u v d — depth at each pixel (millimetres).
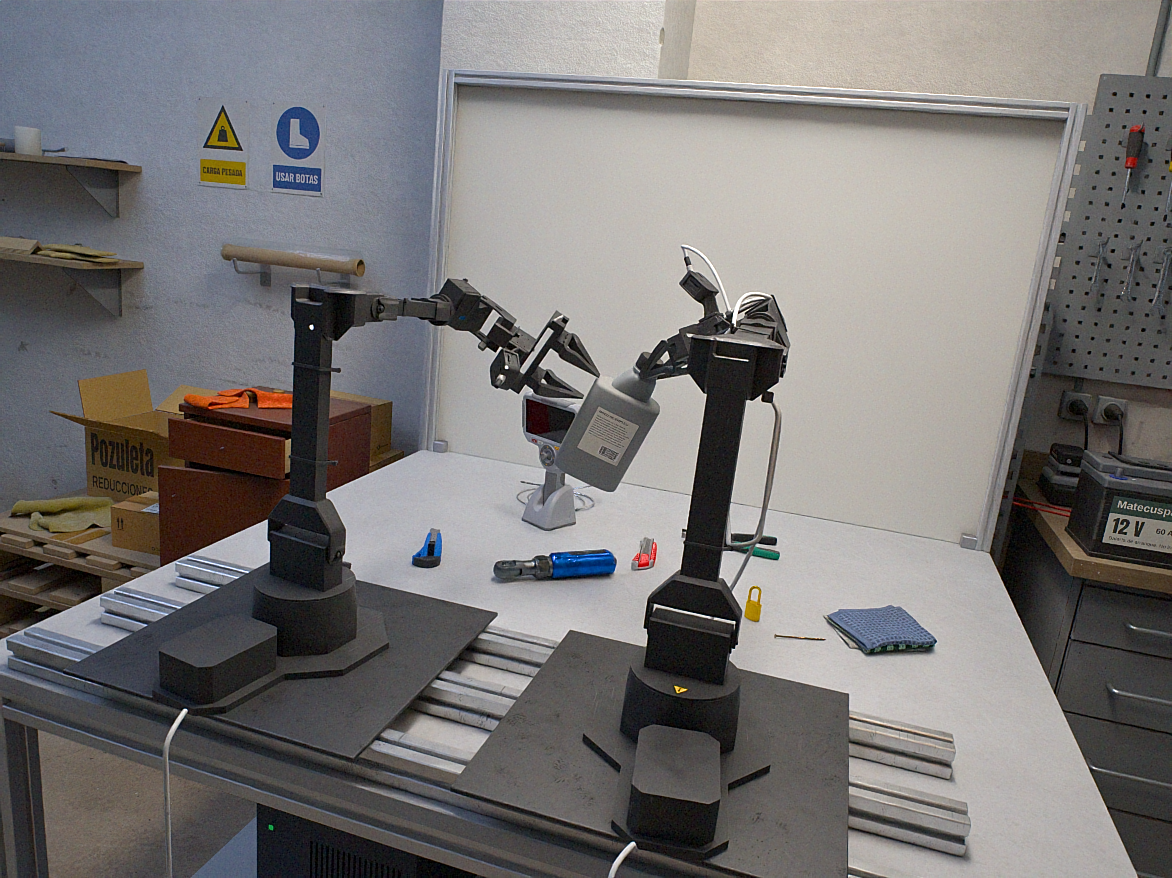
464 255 2077
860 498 1914
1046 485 2156
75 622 1157
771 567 1620
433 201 2336
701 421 1986
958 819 866
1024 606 2134
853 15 2276
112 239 3121
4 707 1045
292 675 988
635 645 1158
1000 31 2185
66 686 1008
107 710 977
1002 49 2192
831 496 1932
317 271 2711
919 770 1008
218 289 3031
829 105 1769
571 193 1969
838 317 1851
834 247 1824
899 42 2257
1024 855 882
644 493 2006
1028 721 1150
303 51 2754
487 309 1305
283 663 1006
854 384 1869
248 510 2169
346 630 1062
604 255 1975
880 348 1838
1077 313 2224
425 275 2789
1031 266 1720
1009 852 884
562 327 1281
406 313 1125
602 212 1956
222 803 2070
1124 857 892
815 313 1863
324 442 1023
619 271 1972
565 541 1648
